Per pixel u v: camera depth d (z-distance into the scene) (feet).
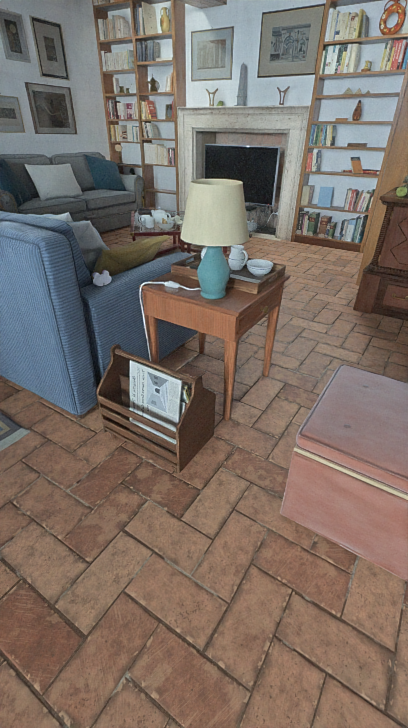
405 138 8.314
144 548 3.754
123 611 3.266
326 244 13.701
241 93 13.167
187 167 15.441
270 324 5.845
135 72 14.683
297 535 3.902
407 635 3.155
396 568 3.431
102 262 5.542
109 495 4.286
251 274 5.386
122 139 16.547
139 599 3.350
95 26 14.734
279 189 15.425
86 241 5.575
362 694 2.824
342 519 3.502
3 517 4.027
